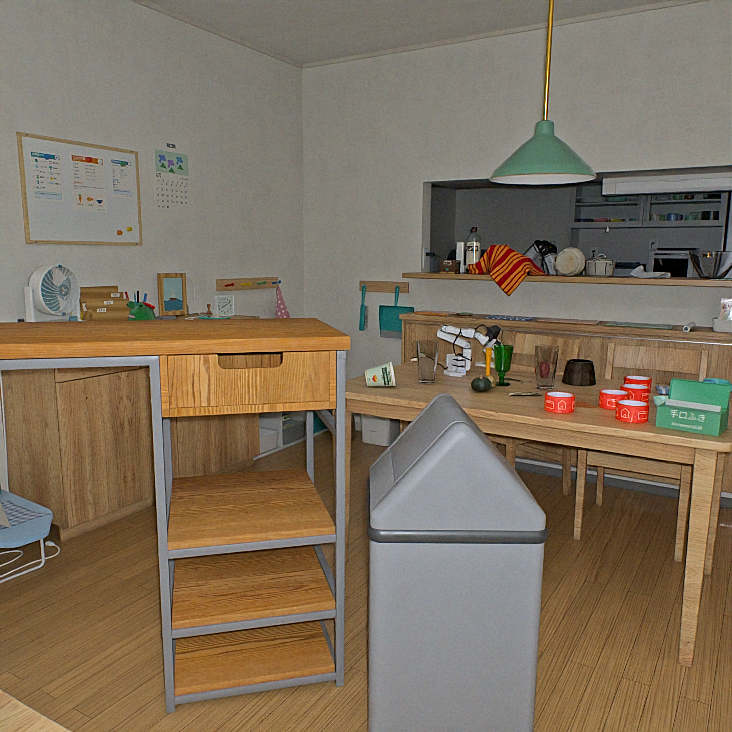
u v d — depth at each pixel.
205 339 1.604
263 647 1.929
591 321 3.499
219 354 2.099
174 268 3.597
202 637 1.976
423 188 4.048
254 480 2.121
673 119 3.292
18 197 2.826
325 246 4.468
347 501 2.549
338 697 1.812
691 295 3.366
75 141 3.010
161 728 1.690
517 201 6.306
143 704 1.779
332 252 4.446
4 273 2.806
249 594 1.849
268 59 4.072
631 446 1.956
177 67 3.481
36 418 2.725
